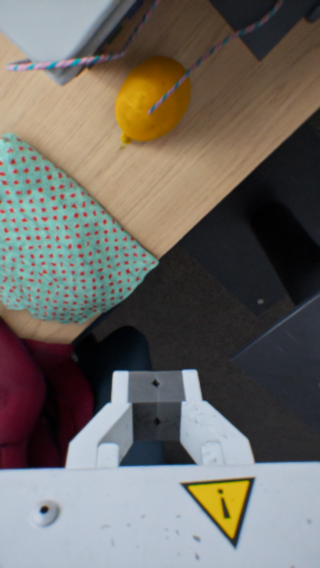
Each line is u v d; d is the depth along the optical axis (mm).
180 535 97
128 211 549
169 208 549
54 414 721
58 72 308
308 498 105
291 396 833
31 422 615
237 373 1652
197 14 451
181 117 456
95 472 111
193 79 480
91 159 517
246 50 469
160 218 555
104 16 294
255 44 413
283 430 1807
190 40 462
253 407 1739
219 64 474
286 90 489
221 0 395
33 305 583
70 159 516
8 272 551
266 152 521
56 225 518
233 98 491
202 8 449
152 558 93
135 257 566
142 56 467
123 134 491
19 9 289
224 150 518
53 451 664
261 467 113
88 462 122
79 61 304
